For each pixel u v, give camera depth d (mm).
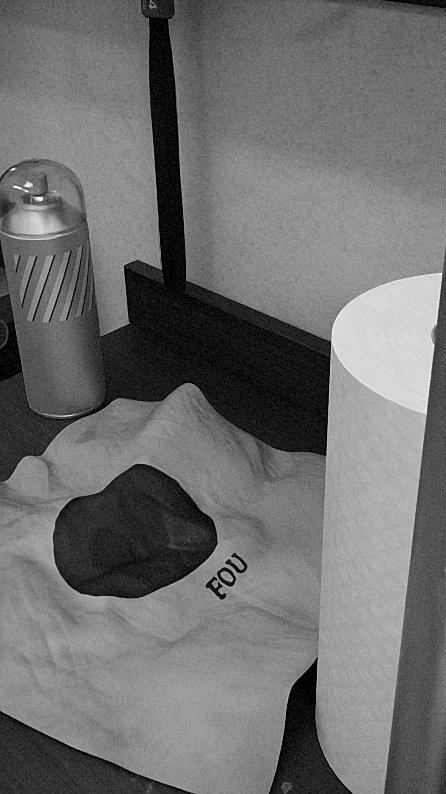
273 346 729
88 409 735
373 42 574
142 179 797
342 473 364
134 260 854
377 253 640
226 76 676
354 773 437
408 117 578
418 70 559
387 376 334
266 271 730
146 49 727
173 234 734
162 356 812
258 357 748
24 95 875
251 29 641
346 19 582
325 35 598
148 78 739
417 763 202
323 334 712
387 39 566
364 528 360
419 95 566
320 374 703
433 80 555
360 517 360
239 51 657
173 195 714
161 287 806
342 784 451
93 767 462
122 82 764
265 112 663
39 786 454
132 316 857
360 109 602
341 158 629
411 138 582
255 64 651
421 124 573
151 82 680
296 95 636
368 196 626
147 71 736
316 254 683
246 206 716
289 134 655
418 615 182
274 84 646
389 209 617
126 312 899
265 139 673
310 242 682
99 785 454
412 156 587
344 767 443
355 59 589
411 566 181
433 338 356
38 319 681
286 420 721
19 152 922
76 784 454
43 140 883
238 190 716
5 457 689
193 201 759
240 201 719
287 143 659
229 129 696
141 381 777
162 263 760
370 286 657
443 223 591
